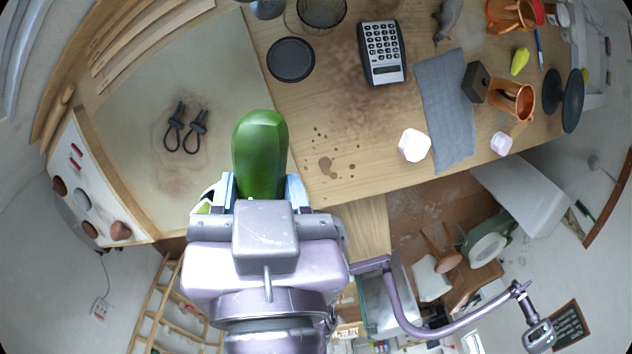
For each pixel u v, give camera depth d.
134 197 0.466
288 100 0.357
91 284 0.849
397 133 0.400
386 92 0.352
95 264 0.978
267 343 0.066
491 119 0.376
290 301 0.080
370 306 1.602
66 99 0.232
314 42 0.300
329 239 0.123
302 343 0.071
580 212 0.580
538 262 1.056
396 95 0.355
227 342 0.070
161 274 1.782
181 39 0.258
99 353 0.539
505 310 1.476
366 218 0.679
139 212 0.479
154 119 0.337
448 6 0.211
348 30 0.288
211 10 0.247
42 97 0.164
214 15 0.253
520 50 0.239
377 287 1.729
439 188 1.586
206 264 0.089
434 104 0.360
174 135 0.363
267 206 0.103
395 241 1.943
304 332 0.077
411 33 0.285
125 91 0.289
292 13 0.268
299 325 0.082
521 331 1.051
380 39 0.283
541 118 0.359
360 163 0.437
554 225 0.749
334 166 0.439
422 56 0.309
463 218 1.846
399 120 0.384
